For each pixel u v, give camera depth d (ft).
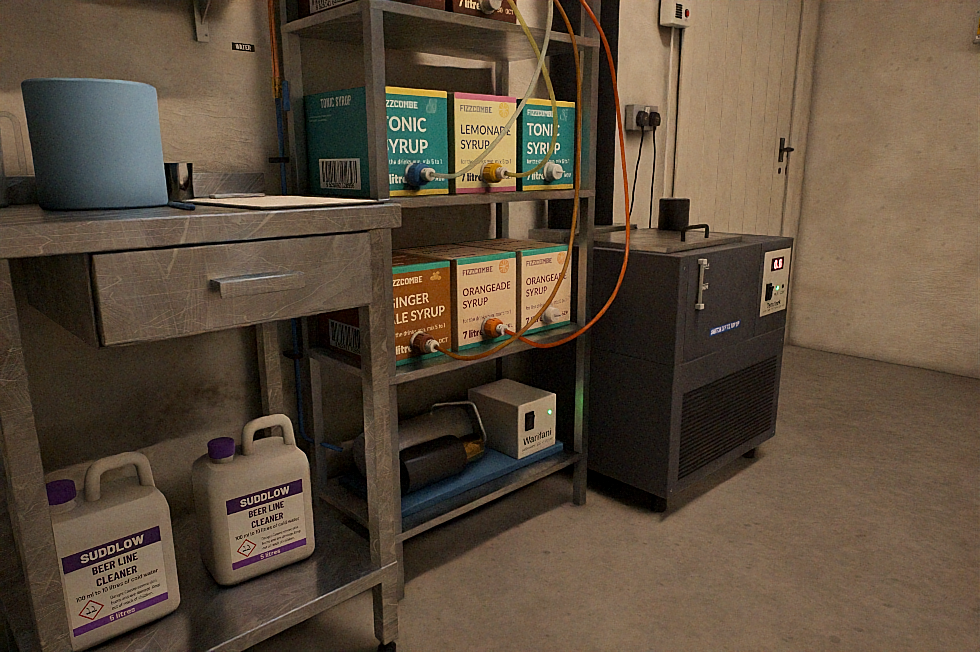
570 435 6.743
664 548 5.701
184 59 4.613
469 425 6.033
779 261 6.758
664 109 8.407
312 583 4.129
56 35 4.095
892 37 10.180
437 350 4.851
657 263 5.705
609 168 7.146
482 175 5.103
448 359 5.046
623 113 7.872
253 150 5.039
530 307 5.724
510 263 5.478
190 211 3.298
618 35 6.914
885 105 10.398
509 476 5.822
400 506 4.890
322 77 5.274
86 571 3.485
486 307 5.376
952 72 9.730
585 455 6.319
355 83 5.492
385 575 4.307
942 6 9.666
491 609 4.936
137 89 3.452
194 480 4.152
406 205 4.498
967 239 9.902
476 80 6.315
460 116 4.892
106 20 4.263
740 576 5.308
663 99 8.358
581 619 4.823
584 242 5.860
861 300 11.074
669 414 5.856
